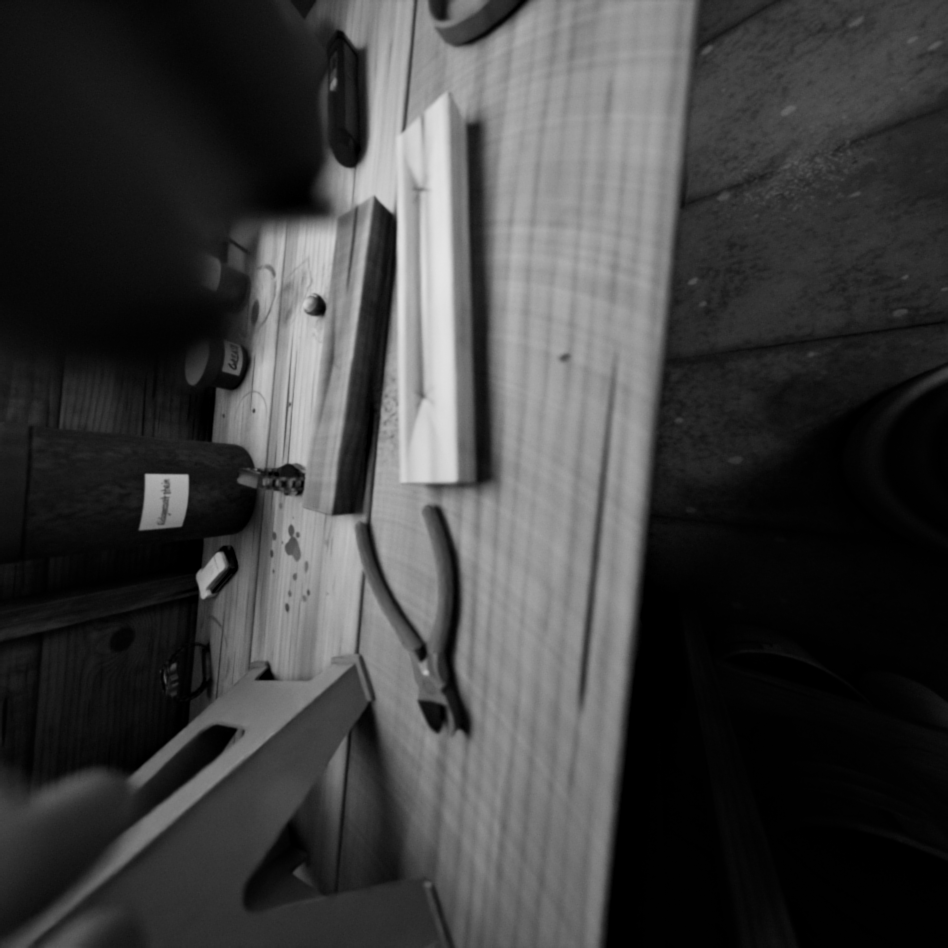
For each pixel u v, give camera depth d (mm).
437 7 201
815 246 690
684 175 206
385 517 221
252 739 193
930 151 606
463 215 182
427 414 175
